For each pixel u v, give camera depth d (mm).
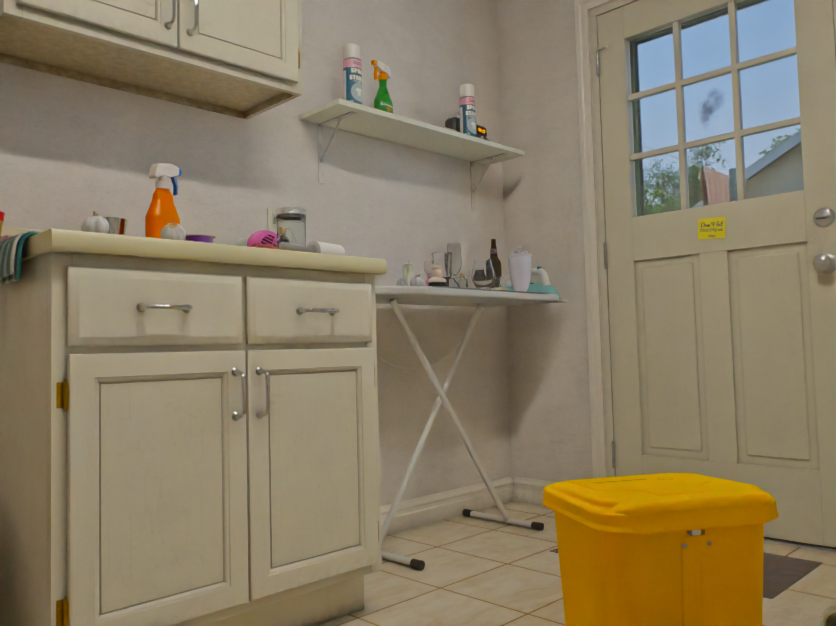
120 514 1397
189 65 1917
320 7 2615
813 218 2374
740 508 1086
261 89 2166
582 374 2984
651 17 2801
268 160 2422
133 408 1426
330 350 1766
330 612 1835
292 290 1698
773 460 2464
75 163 1982
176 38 1860
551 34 3127
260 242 2096
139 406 1435
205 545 1516
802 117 2409
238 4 2004
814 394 2378
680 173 2714
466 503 2989
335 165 2622
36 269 1405
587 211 2968
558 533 1249
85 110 2009
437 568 2247
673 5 2738
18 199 1877
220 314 1563
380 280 2744
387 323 2756
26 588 1410
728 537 1113
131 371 1421
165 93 2172
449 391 2976
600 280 2933
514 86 3265
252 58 2017
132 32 1779
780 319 2451
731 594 1113
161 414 1466
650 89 2807
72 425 1338
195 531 1502
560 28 3095
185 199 2204
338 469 1772
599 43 2962
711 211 2620
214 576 1526
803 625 1724
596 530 1112
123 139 2080
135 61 1936
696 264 2668
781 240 2448
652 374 2775
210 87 2139
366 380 1841
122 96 2085
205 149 2261
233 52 1976
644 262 2816
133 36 1801
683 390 2687
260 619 1693
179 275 1507
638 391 2809
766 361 2480
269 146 2428
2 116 1861
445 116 3055
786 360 2435
